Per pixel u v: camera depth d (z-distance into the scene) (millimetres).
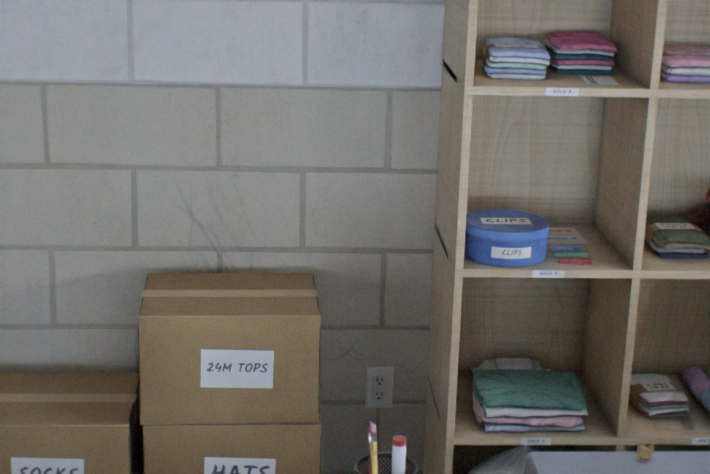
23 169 3071
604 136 3063
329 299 3211
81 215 3112
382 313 3232
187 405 2867
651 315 3243
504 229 2812
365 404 3295
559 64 2845
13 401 2975
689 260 2891
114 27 2985
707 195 3001
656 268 2829
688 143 3116
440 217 3037
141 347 2819
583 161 3114
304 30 3013
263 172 3107
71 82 3017
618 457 1705
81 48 2994
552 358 3261
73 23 2976
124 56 3006
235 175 3104
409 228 3169
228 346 2834
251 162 3096
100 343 3210
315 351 2856
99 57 3003
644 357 3275
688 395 3166
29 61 2996
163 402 2860
